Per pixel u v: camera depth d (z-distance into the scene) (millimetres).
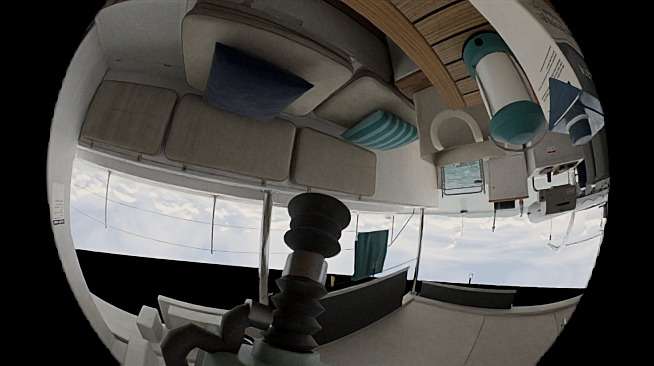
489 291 1002
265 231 915
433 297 1541
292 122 1047
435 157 745
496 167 1398
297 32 448
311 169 1020
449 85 262
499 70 113
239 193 954
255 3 371
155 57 421
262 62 442
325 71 552
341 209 60
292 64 519
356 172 1227
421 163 2012
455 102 305
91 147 264
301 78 538
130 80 424
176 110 605
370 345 932
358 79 669
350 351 869
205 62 451
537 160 783
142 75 478
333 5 623
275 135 903
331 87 638
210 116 705
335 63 519
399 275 1502
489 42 112
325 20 551
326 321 973
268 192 959
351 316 1105
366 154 1301
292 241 53
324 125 1188
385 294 1356
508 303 738
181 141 621
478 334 661
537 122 86
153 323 390
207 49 391
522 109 93
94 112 236
